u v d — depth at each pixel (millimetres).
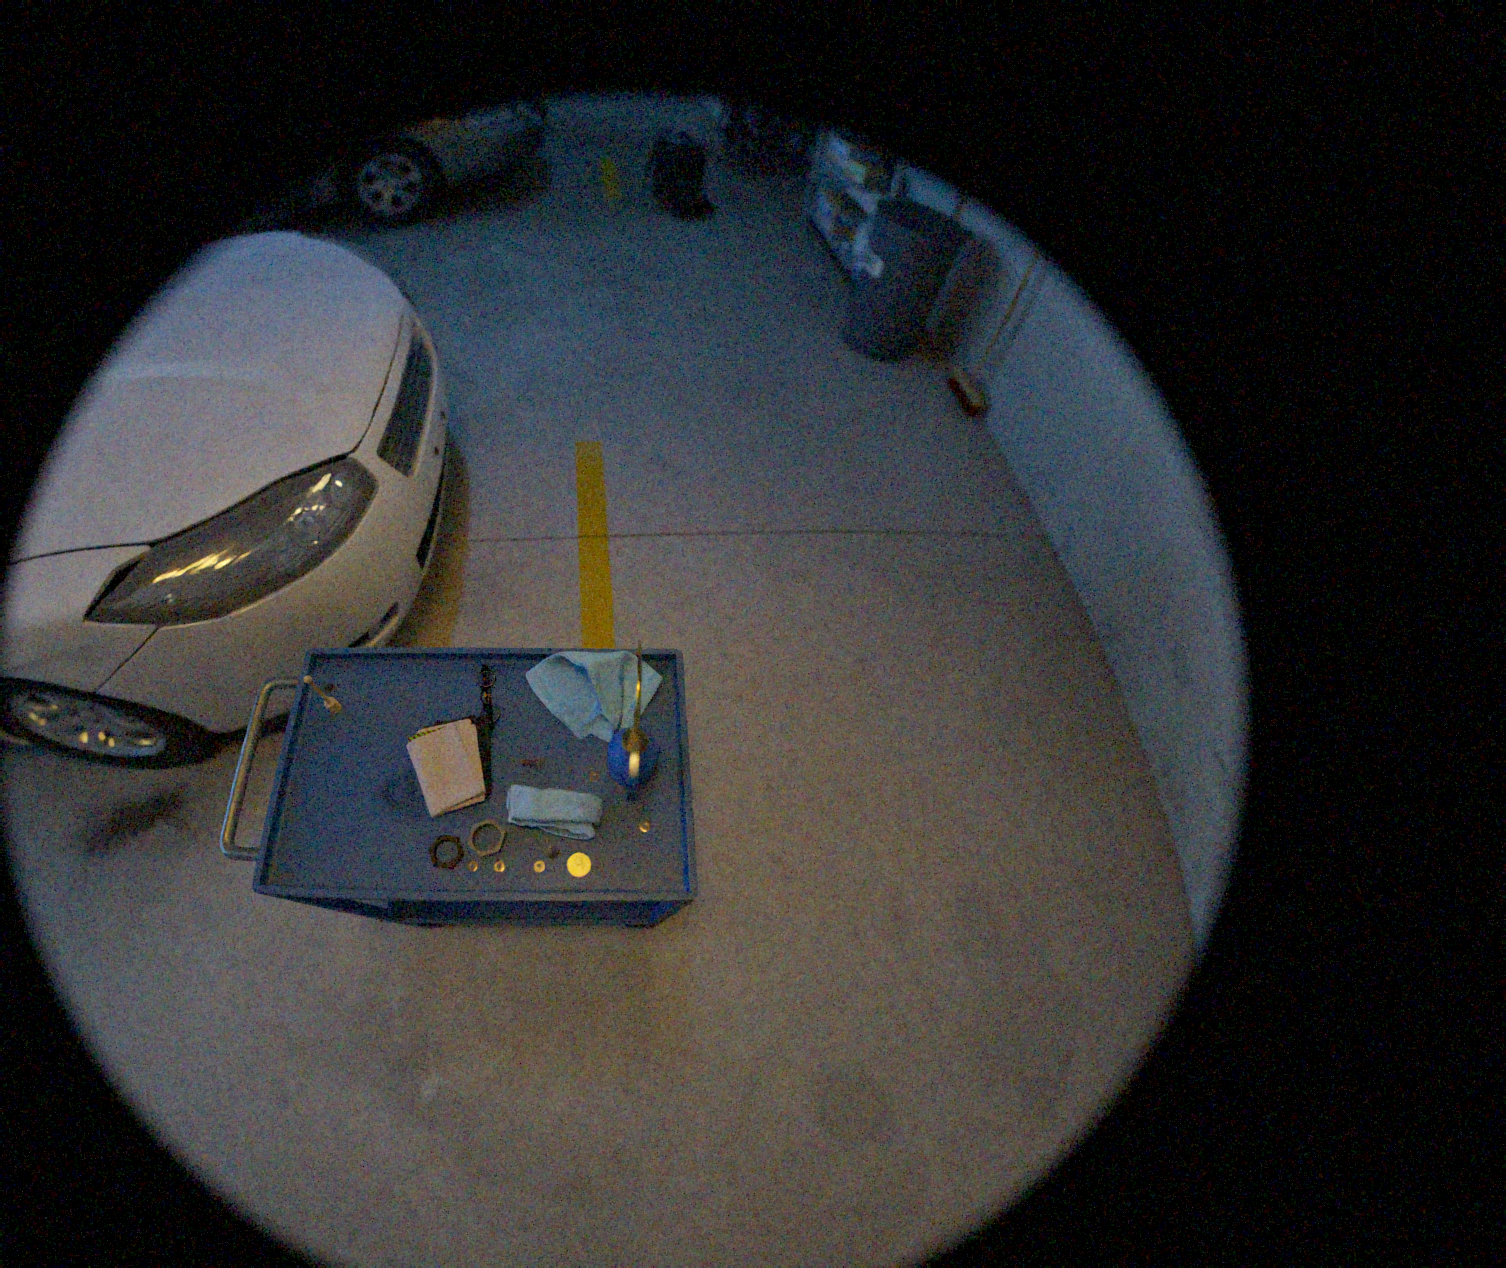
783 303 2885
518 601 1973
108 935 1446
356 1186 1226
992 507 2254
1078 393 1907
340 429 1231
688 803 834
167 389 1144
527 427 2364
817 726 1795
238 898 1519
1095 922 1536
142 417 1107
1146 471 1653
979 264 2308
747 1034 1415
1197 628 1528
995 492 2296
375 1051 1371
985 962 1493
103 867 1531
